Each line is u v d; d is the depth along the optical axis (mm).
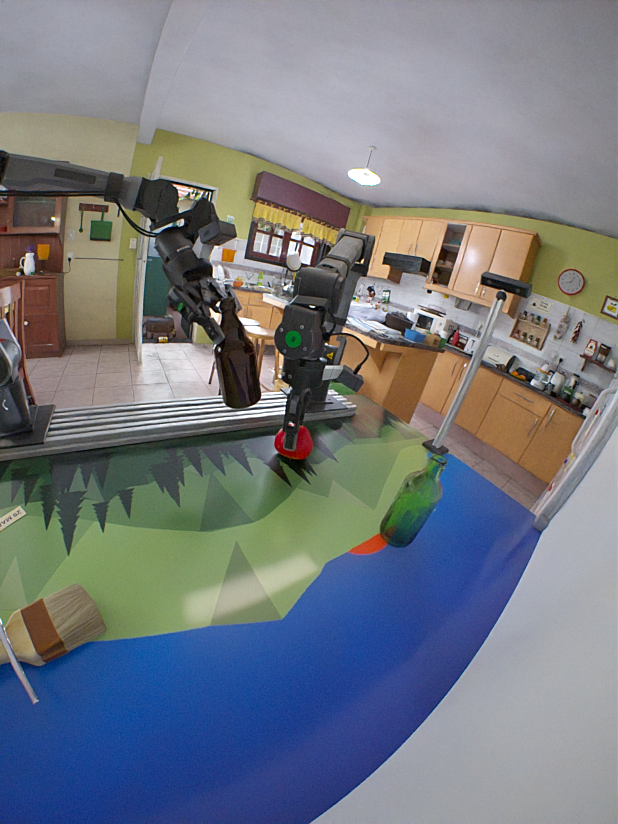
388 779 116
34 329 1949
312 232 3464
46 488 313
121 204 305
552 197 1540
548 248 2056
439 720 165
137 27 534
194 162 2289
